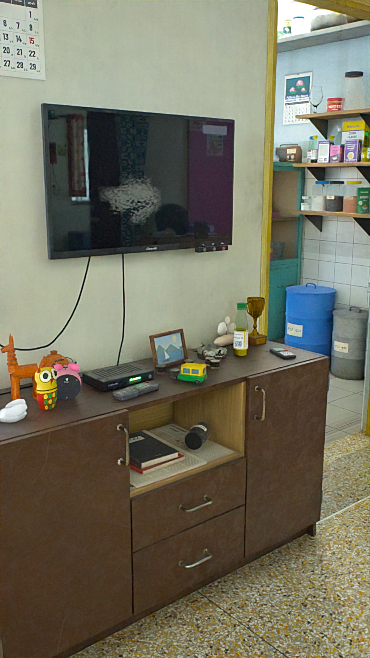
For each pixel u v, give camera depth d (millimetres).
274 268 4789
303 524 2387
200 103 2235
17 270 1910
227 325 2515
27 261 1926
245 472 2122
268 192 2521
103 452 1731
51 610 1714
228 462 2075
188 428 2320
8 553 1598
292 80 4794
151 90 2097
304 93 4725
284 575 2231
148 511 1875
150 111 2109
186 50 2157
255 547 2228
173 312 2327
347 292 4688
